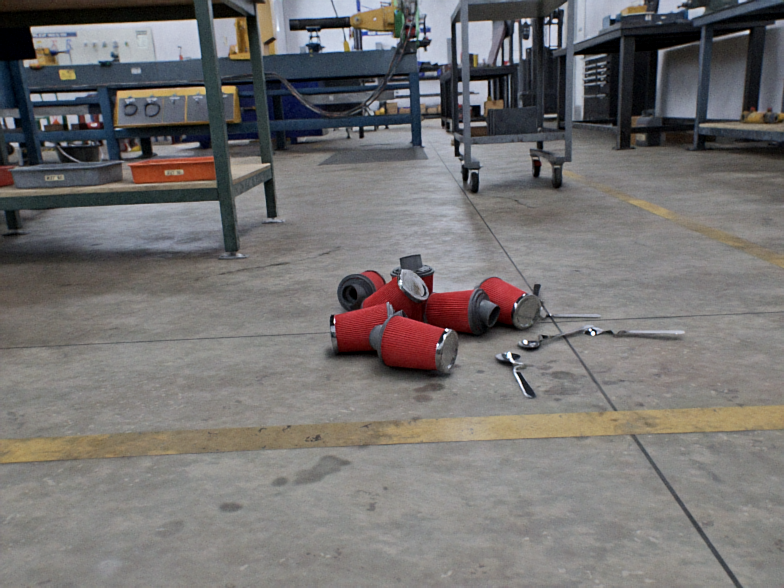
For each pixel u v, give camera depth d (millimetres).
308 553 700
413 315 1378
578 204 2853
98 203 2109
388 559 684
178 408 1065
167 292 1776
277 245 2326
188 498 813
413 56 7093
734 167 3828
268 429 975
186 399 1097
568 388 1060
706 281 1609
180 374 1205
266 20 10373
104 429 1008
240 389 1125
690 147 5301
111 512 795
